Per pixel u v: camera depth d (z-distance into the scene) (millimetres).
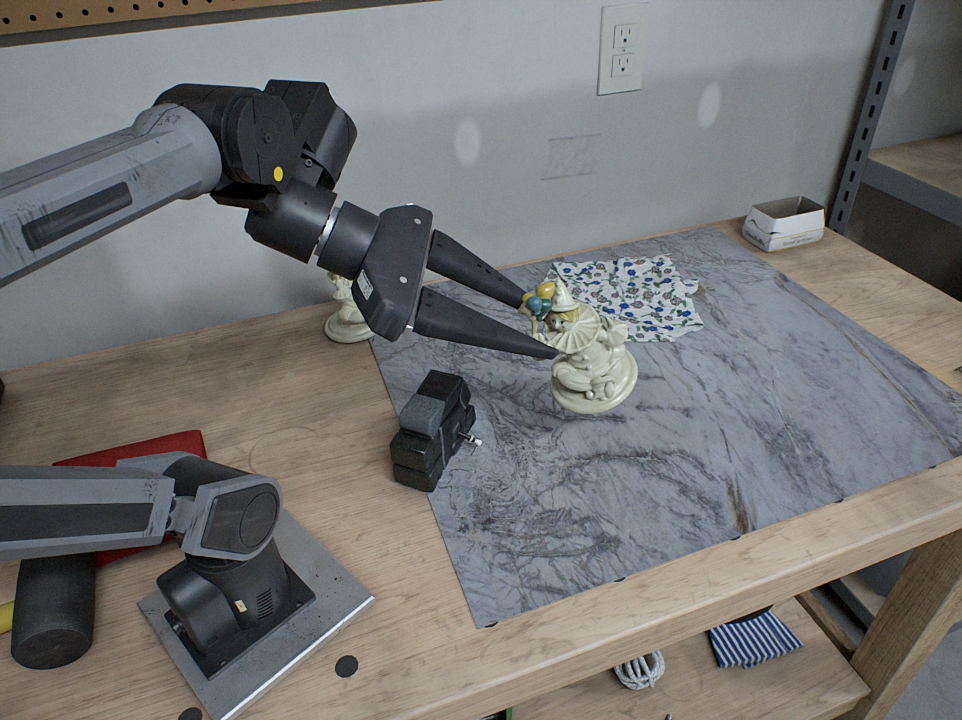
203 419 761
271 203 446
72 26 685
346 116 501
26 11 665
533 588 564
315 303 993
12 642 491
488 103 910
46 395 809
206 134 378
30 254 295
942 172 1057
